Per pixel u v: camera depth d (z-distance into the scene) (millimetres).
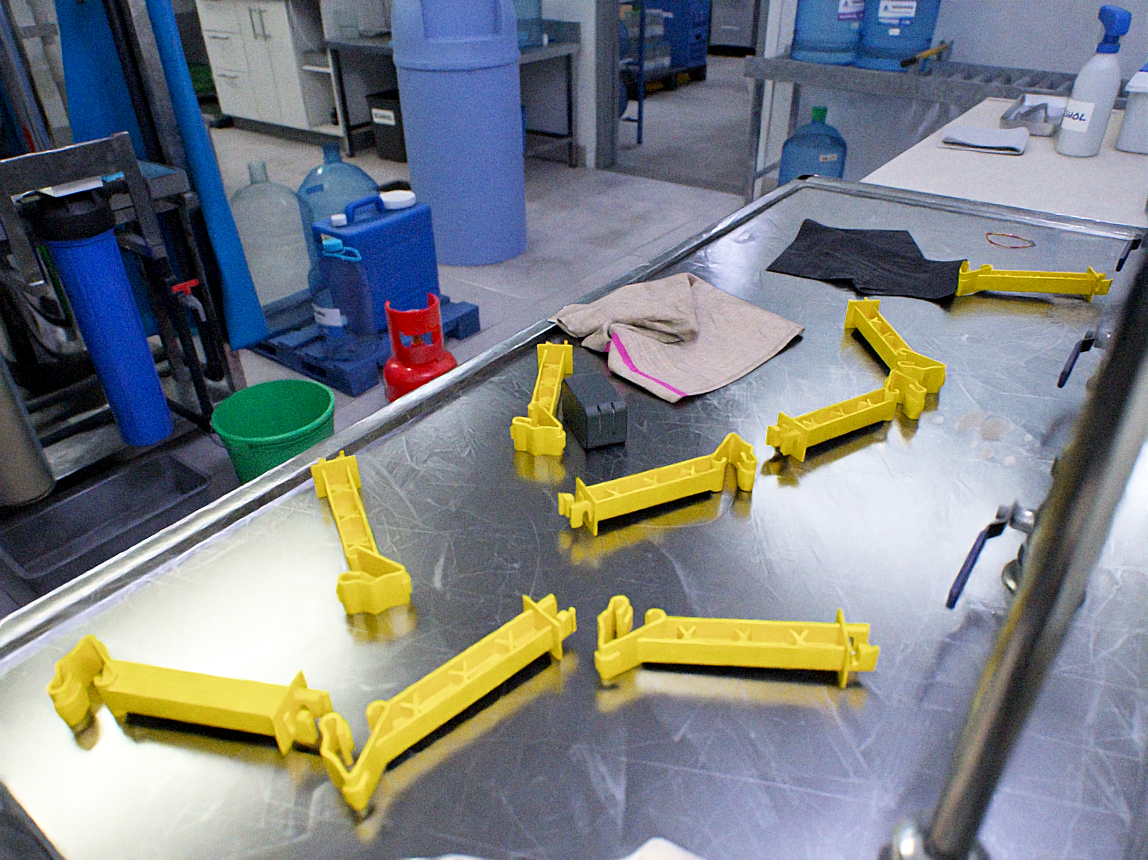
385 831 419
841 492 651
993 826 415
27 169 1413
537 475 678
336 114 4874
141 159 1905
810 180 1352
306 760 455
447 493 660
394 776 446
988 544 595
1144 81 1514
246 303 2051
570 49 4092
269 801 435
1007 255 1070
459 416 759
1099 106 1468
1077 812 420
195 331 2741
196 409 2149
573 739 463
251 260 3347
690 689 491
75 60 1834
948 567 576
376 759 438
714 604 550
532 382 811
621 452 704
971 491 648
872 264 1044
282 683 501
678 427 736
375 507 646
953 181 1402
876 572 573
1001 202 1300
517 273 3178
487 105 2956
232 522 632
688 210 3797
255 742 466
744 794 433
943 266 993
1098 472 192
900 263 1038
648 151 4724
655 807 427
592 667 507
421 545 607
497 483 670
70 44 1812
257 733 471
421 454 708
